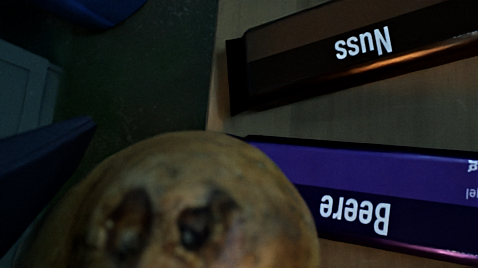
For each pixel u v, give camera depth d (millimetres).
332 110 161
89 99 1357
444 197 124
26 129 1299
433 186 126
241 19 190
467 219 120
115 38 1365
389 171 133
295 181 146
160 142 58
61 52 1476
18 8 1660
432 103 145
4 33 1666
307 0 177
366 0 149
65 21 1505
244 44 170
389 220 130
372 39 145
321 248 151
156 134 1197
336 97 161
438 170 127
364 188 135
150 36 1295
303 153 147
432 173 127
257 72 163
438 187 126
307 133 164
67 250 54
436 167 127
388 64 143
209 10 1210
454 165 125
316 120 163
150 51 1281
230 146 54
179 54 1225
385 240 129
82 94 1377
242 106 171
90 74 1381
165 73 1233
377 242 131
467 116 139
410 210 128
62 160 72
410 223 127
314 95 161
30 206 71
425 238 124
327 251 150
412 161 130
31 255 66
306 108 166
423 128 145
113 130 1278
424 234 124
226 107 183
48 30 1539
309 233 55
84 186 62
